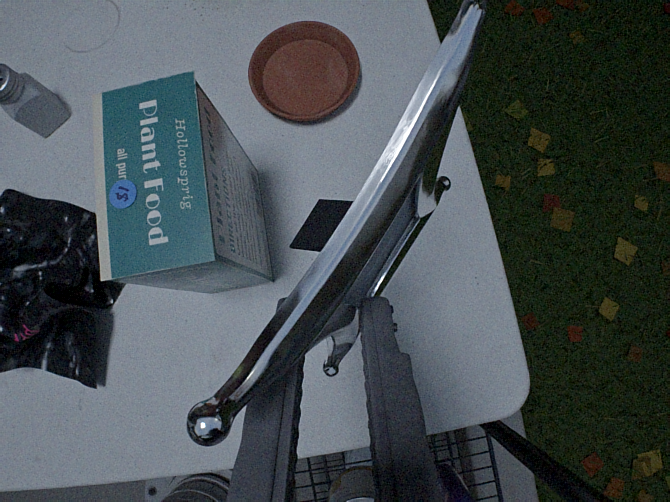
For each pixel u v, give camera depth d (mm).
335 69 466
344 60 467
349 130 460
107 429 423
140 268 241
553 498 1047
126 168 252
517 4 1284
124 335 439
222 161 300
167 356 432
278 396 119
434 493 92
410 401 117
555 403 1090
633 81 1226
